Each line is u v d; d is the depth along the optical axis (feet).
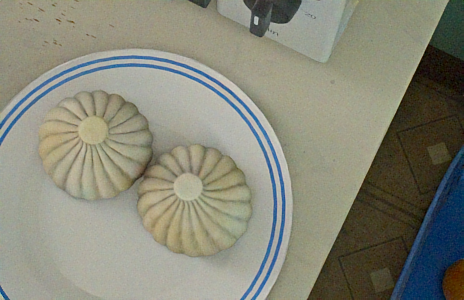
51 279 1.978
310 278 2.019
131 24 2.220
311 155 2.116
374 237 4.840
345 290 4.743
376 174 4.957
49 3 2.234
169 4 2.240
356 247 4.820
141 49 2.130
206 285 1.971
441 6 2.253
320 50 2.068
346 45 2.212
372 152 2.121
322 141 2.128
